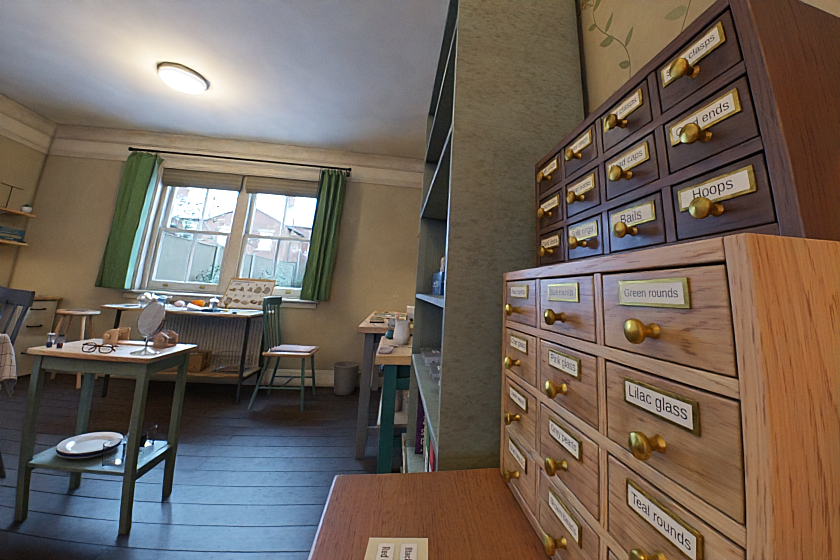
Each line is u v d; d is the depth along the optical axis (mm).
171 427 1381
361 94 2542
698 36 221
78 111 2838
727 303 143
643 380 188
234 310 2798
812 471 118
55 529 994
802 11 195
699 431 148
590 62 679
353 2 1696
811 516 113
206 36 1941
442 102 992
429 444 652
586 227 347
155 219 3261
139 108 2795
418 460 1103
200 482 1455
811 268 140
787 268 136
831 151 169
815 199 158
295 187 3562
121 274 2869
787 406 122
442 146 1297
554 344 301
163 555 996
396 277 3548
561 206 410
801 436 120
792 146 162
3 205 2695
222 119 2984
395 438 1756
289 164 3454
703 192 210
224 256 3337
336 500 331
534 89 646
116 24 1817
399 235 3653
